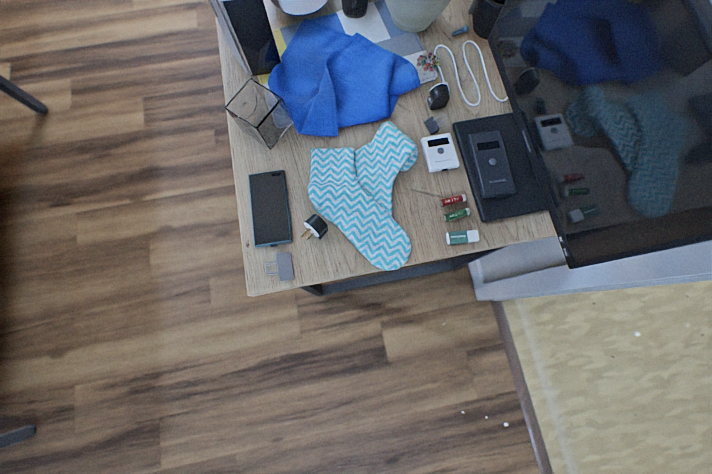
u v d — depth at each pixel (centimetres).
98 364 122.3
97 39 158.1
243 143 63.6
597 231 42.7
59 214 136.4
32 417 117.7
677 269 48.8
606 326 128.0
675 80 30.1
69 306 127.3
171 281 130.2
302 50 68.5
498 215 59.2
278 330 126.1
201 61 155.7
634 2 32.4
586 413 120.2
